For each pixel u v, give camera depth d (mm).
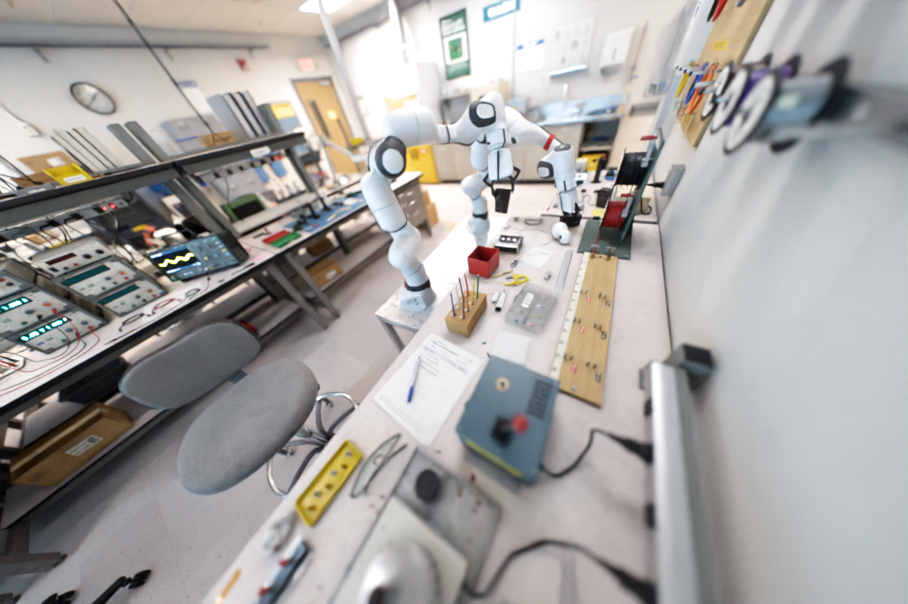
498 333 733
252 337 941
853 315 255
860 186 286
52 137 1251
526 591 363
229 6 2928
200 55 3436
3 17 2277
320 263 2334
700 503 320
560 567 375
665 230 962
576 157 3352
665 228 969
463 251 1484
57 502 1341
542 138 1055
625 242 985
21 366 1035
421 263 1009
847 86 317
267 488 1218
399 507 420
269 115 1865
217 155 1477
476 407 474
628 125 3275
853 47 351
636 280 821
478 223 1600
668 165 1218
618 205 954
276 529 457
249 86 3960
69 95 2703
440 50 3794
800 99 326
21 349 1160
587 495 433
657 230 1025
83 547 1158
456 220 3370
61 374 965
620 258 920
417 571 317
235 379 1006
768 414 316
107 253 1166
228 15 3130
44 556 1086
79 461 1267
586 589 356
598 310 735
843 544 213
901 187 246
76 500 1332
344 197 2316
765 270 392
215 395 1727
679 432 379
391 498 433
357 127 5675
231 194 3794
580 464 468
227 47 3555
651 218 1105
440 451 526
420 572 316
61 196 1087
